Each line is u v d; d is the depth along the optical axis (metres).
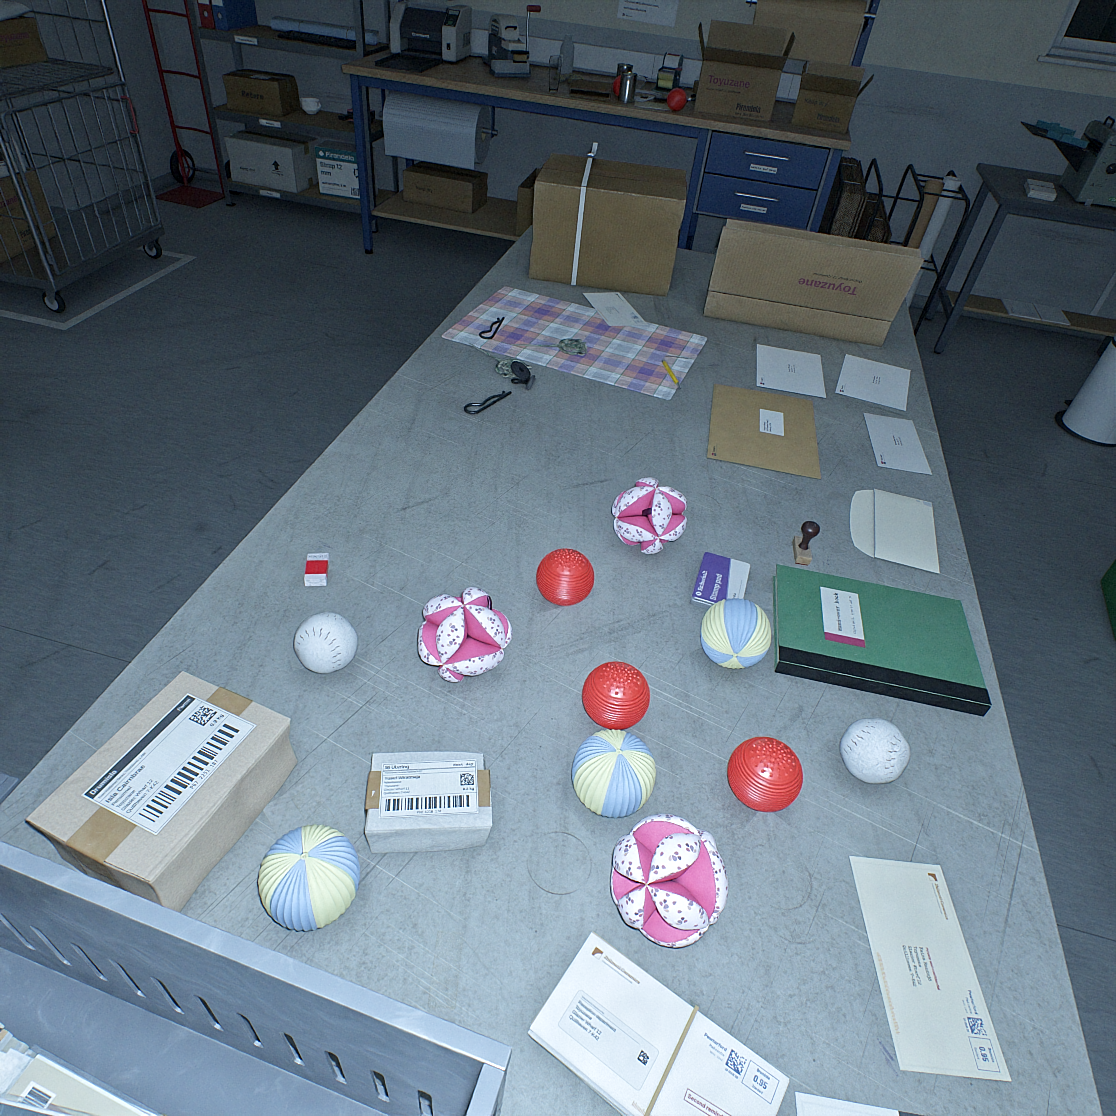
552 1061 0.717
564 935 0.804
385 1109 0.656
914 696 1.080
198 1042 0.697
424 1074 0.538
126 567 2.241
